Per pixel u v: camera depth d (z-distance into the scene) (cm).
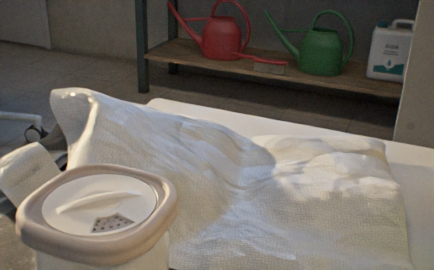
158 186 27.3
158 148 44.8
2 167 45.6
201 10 294.1
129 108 47.9
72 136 47.1
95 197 25.5
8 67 310.2
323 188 45.1
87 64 320.0
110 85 287.0
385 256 40.1
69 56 334.0
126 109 46.7
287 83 291.4
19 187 45.0
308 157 51.0
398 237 41.6
